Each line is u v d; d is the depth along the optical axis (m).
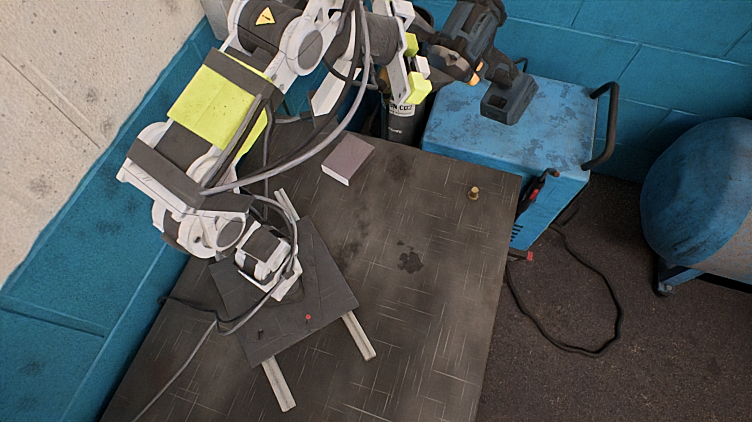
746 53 1.188
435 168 0.863
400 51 0.458
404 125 1.269
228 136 0.350
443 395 0.668
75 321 0.598
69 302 0.574
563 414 1.410
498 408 1.421
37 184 0.481
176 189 0.339
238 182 0.329
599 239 1.695
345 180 0.832
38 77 0.451
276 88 0.356
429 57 0.524
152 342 0.714
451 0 1.339
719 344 1.503
